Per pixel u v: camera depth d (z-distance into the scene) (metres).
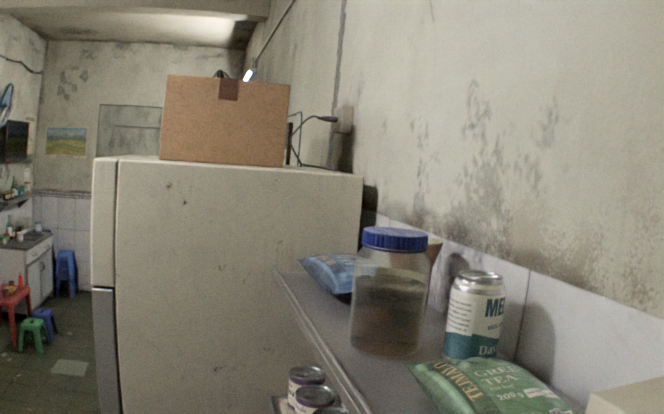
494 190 0.689
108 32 5.172
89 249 5.899
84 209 5.836
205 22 4.802
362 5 1.352
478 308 0.542
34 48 5.015
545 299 0.560
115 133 5.895
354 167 1.340
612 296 0.450
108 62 5.729
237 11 3.690
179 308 1.044
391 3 1.126
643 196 0.419
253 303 1.086
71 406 3.101
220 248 1.056
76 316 4.971
